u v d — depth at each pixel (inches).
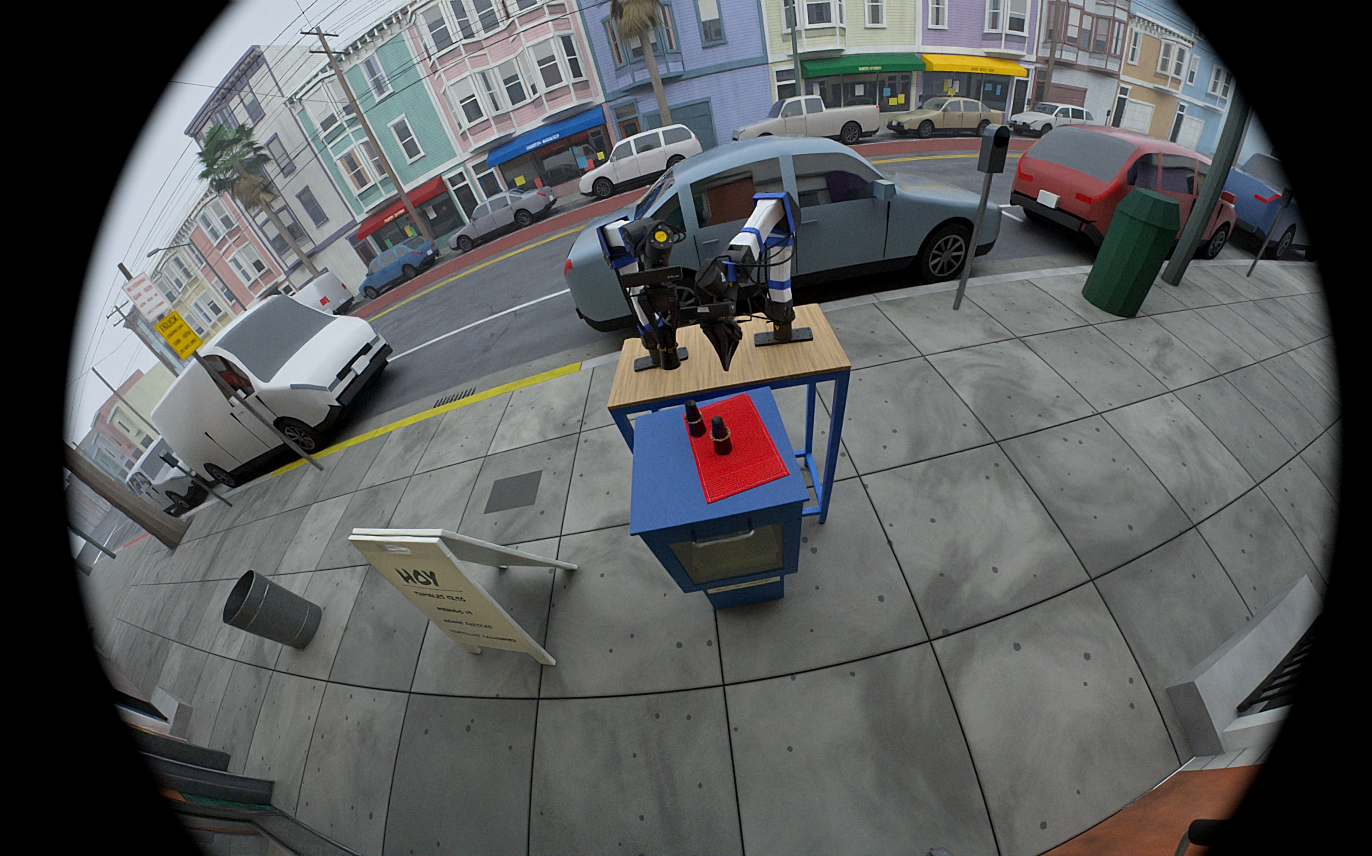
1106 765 28.71
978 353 88.19
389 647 66.16
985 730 38.45
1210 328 71.29
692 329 50.25
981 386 80.22
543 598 68.64
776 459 31.50
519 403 120.43
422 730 52.94
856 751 41.83
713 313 27.30
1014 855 26.62
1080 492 56.09
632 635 60.42
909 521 62.93
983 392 78.82
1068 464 60.59
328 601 78.40
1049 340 85.46
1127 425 61.41
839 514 67.48
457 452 110.02
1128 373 70.45
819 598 57.95
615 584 67.83
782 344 43.15
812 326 44.51
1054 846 25.23
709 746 46.47
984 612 49.04
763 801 40.15
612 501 81.98
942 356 90.40
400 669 62.18
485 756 49.18
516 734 51.41
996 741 37.00
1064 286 101.86
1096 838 22.00
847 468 74.00
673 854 37.14
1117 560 45.88
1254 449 43.89
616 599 65.67
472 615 50.39
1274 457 39.97
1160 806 19.20
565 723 51.86
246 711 55.97
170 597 99.23
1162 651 34.04
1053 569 49.37
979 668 44.10
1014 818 29.73
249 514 126.47
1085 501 54.64
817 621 55.52
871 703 45.54
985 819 31.05
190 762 28.30
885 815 35.39
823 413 85.97
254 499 135.46
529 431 107.79
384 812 42.09
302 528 104.93
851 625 53.77
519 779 46.29
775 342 43.17
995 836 29.27
